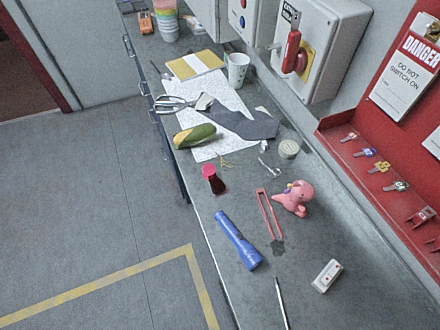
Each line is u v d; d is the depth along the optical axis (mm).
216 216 645
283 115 845
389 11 425
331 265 577
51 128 2069
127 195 1709
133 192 1723
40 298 1353
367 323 533
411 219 448
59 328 1275
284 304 554
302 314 543
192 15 1321
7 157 1900
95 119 2126
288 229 652
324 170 725
